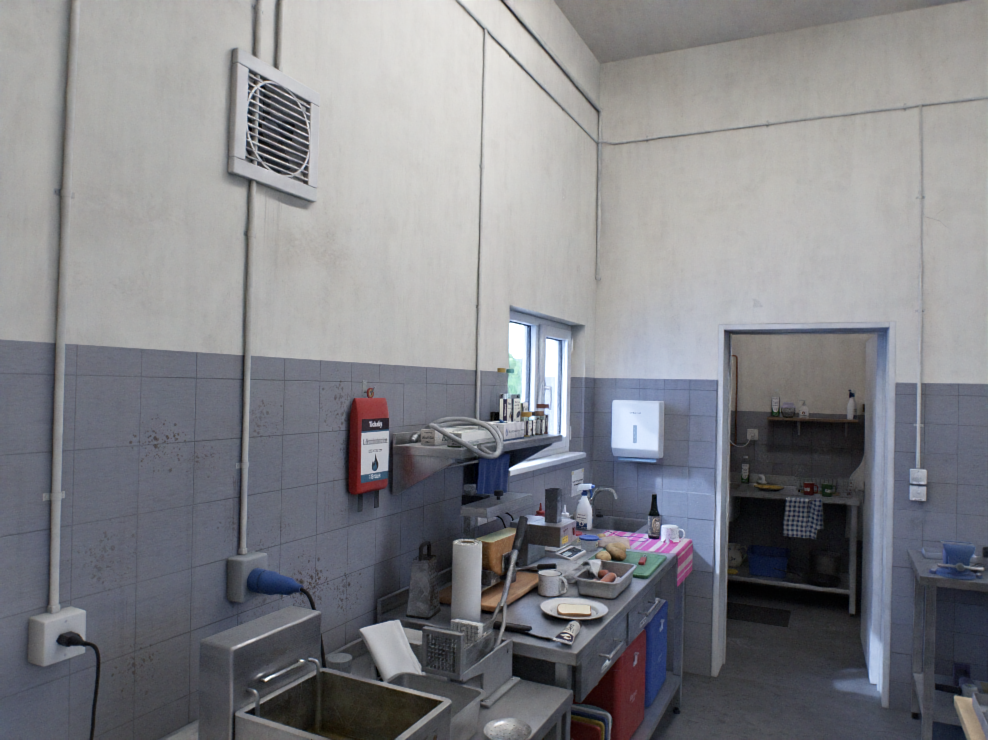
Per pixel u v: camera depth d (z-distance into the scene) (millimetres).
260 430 1895
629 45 4260
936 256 3679
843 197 3881
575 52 4096
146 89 1564
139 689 1566
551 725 1878
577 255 4163
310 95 2022
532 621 2326
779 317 4013
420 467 2389
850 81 3877
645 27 4039
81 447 1441
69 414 1417
